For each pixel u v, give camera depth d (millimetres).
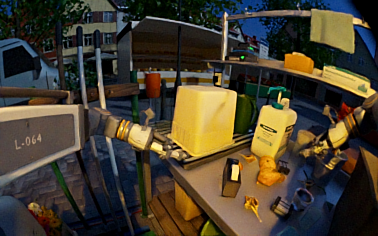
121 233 946
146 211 1215
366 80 152
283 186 418
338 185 361
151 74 3163
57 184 1458
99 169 726
